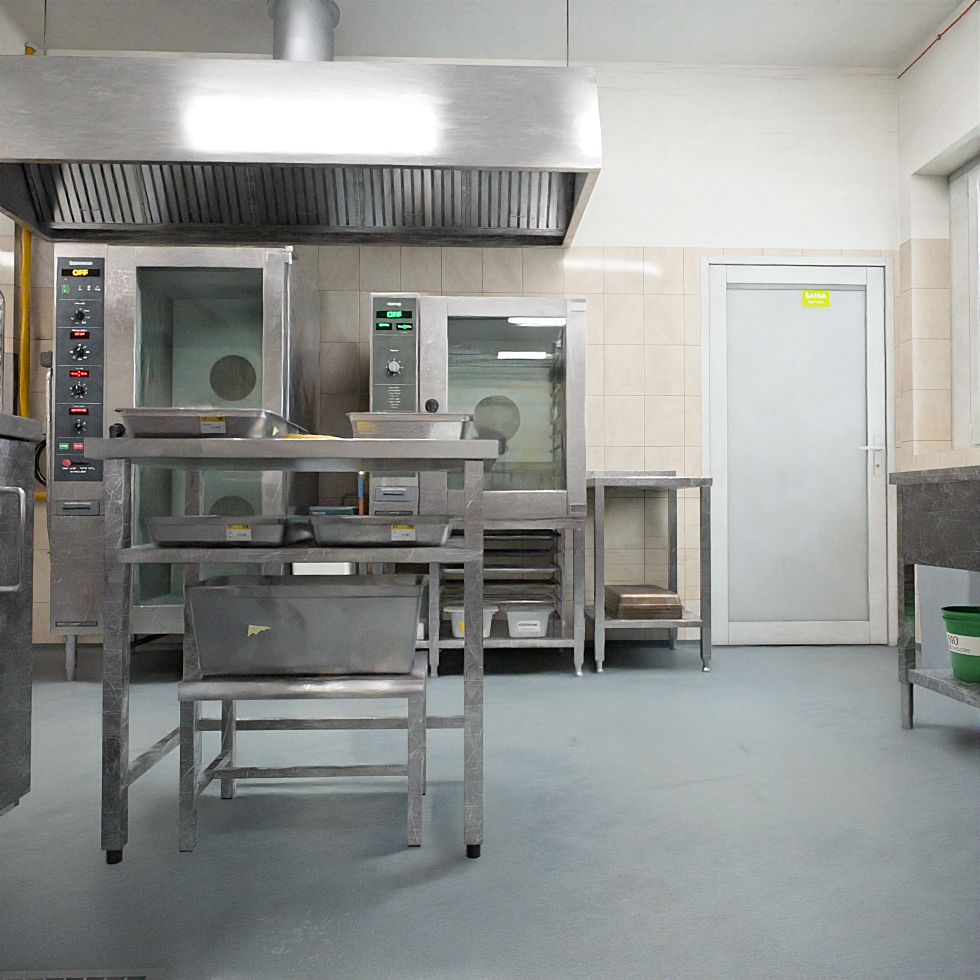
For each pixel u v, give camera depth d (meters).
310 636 1.825
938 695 3.253
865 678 3.580
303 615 1.819
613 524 4.378
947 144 4.030
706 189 4.440
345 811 2.001
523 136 3.374
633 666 3.850
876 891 1.583
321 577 2.110
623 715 2.935
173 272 3.655
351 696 1.784
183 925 1.452
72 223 4.193
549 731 2.723
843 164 4.473
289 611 1.816
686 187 4.436
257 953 1.361
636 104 4.435
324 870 1.674
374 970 1.311
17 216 3.919
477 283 4.376
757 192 4.451
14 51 4.141
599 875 1.652
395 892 1.578
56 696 3.227
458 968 1.317
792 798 2.093
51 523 3.422
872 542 4.444
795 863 1.708
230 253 3.461
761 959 1.344
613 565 4.373
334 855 1.747
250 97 3.396
